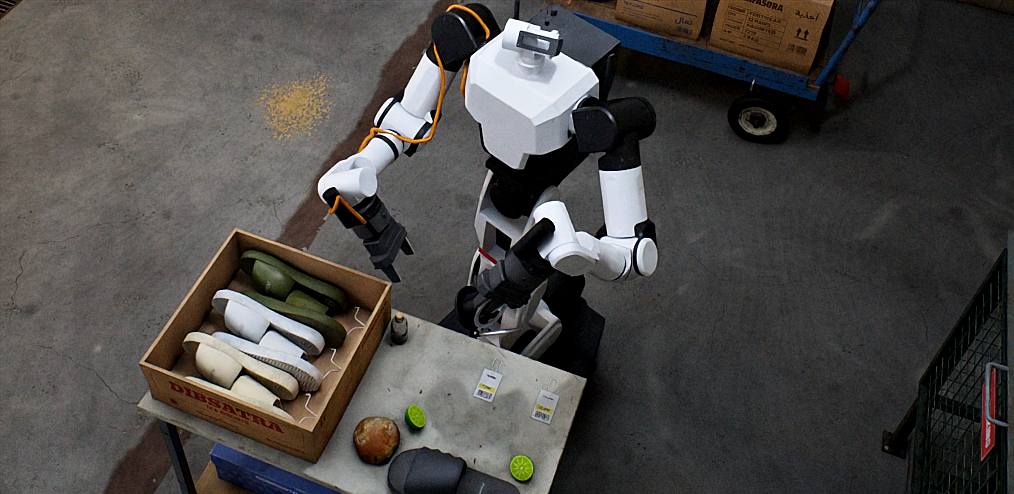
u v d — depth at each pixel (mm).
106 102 4033
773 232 3751
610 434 3146
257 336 2374
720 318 3471
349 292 2505
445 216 3719
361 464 2256
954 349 2791
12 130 3900
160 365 2324
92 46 4258
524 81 2232
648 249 2159
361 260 3559
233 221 3649
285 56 4279
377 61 4289
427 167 3883
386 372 2421
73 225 3598
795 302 3535
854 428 3206
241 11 4469
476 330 2148
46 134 3895
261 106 4064
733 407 3235
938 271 3665
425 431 2320
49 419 3080
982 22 4703
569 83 2234
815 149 4064
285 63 4249
